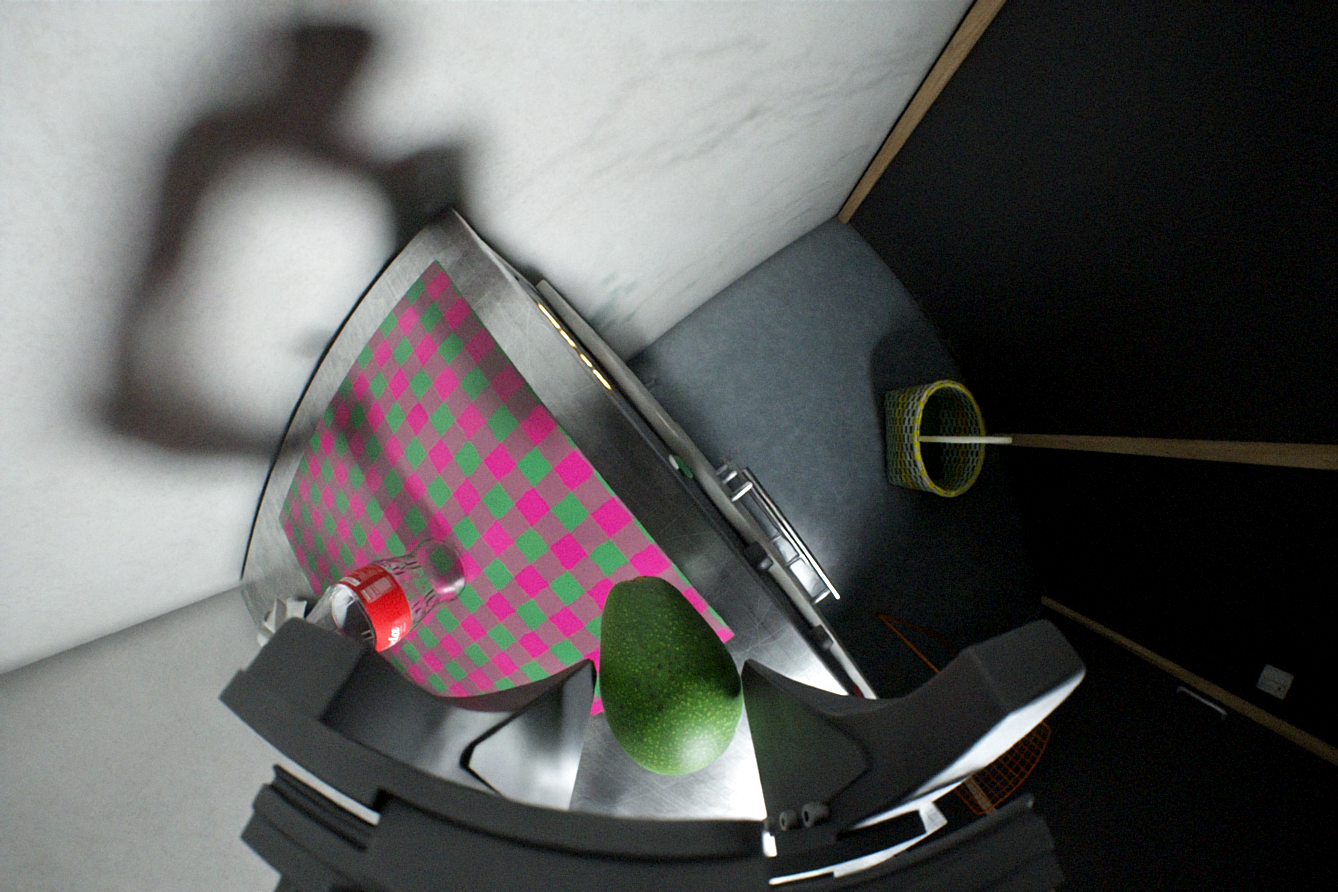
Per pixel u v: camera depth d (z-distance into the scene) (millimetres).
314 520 276
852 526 1248
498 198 299
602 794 278
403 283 242
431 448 252
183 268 75
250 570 310
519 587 256
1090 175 203
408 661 278
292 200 121
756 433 1247
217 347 142
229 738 183
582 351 369
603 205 431
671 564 245
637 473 241
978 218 578
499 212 320
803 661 245
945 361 1144
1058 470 813
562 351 237
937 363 1149
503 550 254
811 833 50
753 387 1232
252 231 110
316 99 74
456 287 238
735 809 268
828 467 1236
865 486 1229
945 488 1051
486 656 266
